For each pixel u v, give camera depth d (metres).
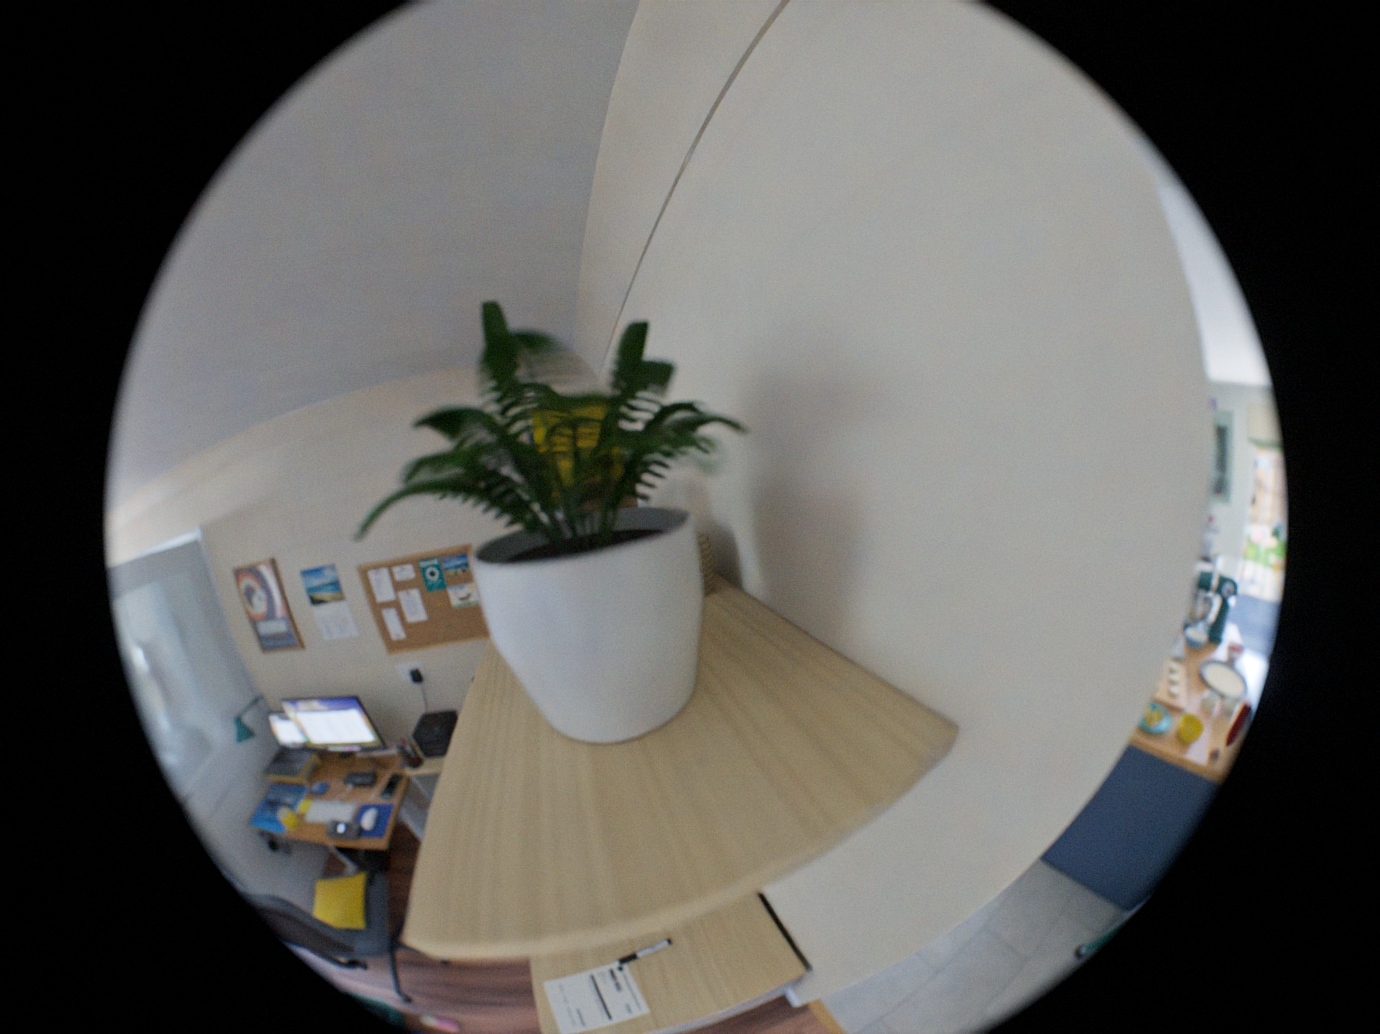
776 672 0.226
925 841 0.146
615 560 0.145
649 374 0.161
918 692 0.165
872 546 0.193
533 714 0.199
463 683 1.274
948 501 0.139
